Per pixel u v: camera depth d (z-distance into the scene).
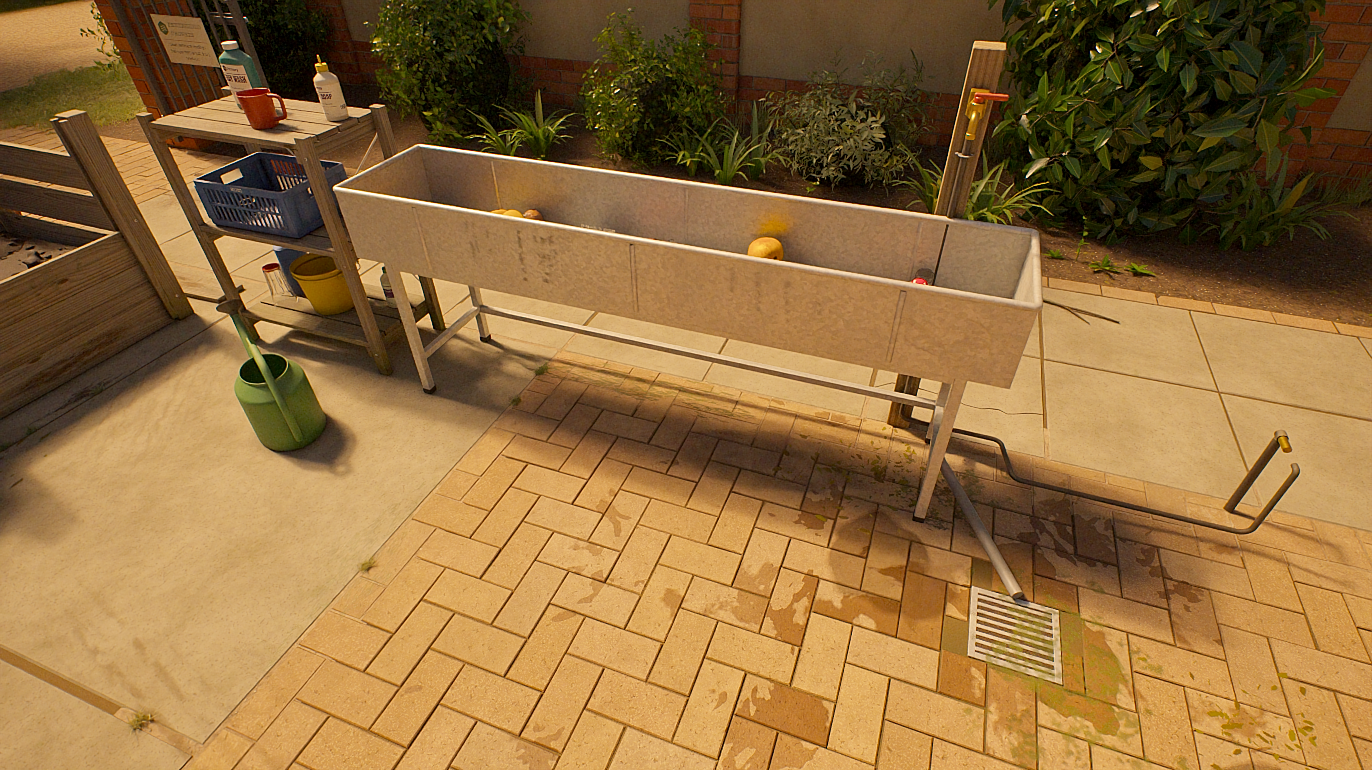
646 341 2.482
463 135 4.652
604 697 1.614
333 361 2.683
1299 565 1.892
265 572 1.901
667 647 1.714
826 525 2.017
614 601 1.819
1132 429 2.337
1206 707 1.584
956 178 1.791
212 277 3.219
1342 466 2.191
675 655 1.697
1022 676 1.652
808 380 2.314
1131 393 2.491
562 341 2.781
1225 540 1.963
